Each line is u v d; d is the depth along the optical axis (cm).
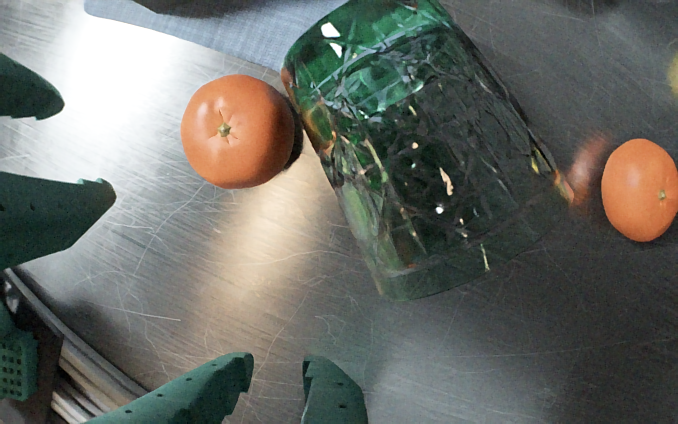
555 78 18.5
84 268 22.4
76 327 23.3
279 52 19.1
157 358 23.1
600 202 19.4
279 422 23.2
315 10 18.6
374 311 21.4
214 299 22.0
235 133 16.6
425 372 21.9
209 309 22.1
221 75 19.7
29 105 9.1
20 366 19.6
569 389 21.6
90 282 22.5
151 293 22.3
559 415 22.0
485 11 18.2
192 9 19.0
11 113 8.8
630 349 20.8
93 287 22.6
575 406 21.8
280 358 22.3
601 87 18.3
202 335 22.5
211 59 19.6
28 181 6.9
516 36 18.3
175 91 20.0
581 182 19.3
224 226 21.2
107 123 20.6
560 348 21.1
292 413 23.0
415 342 21.6
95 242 22.0
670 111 18.0
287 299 21.6
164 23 19.2
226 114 16.4
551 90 18.6
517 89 18.8
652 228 16.1
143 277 22.1
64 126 20.8
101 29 19.6
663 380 21.1
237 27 19.0
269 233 21.1
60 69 20.2
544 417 22.0
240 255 21.4
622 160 16.6
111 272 22.3
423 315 21.3
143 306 22.5
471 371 21.7
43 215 6.9
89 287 22.6
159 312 22.4
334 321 21.7
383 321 21.5
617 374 21.2
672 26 16.9
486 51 18.6
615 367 21.1
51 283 22.9
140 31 19.5
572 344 21.0
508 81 18.8
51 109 10.0
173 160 20.7
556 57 18.2
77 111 20.6
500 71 18.7
